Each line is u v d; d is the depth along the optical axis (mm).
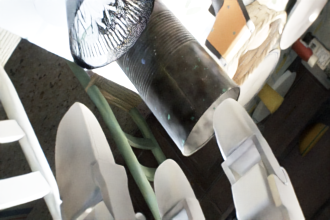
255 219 182
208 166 2586
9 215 2278
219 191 2556
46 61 1672
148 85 454
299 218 183
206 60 445
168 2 615
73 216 137
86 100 2105
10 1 397
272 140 2464
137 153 2804
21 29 431
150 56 448
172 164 250
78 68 1231
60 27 474
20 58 1549
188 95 424
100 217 121
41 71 1690
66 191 143
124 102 1428
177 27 464
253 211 181
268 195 179
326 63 1399
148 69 450
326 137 2731
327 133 2732
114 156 2879
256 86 1300
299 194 2753
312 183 2729
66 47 505
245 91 1263
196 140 501
